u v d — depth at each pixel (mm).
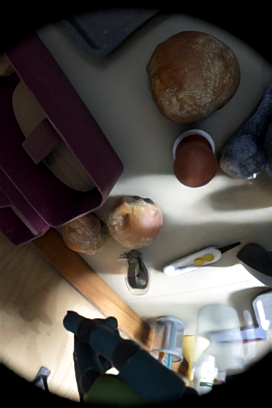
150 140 255
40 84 176
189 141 210
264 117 177
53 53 224
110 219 289
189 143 195
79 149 193
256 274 255
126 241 288
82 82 237
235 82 157
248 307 383
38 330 316
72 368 330
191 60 145
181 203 294
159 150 259
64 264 406
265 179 235
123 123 253
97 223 339
